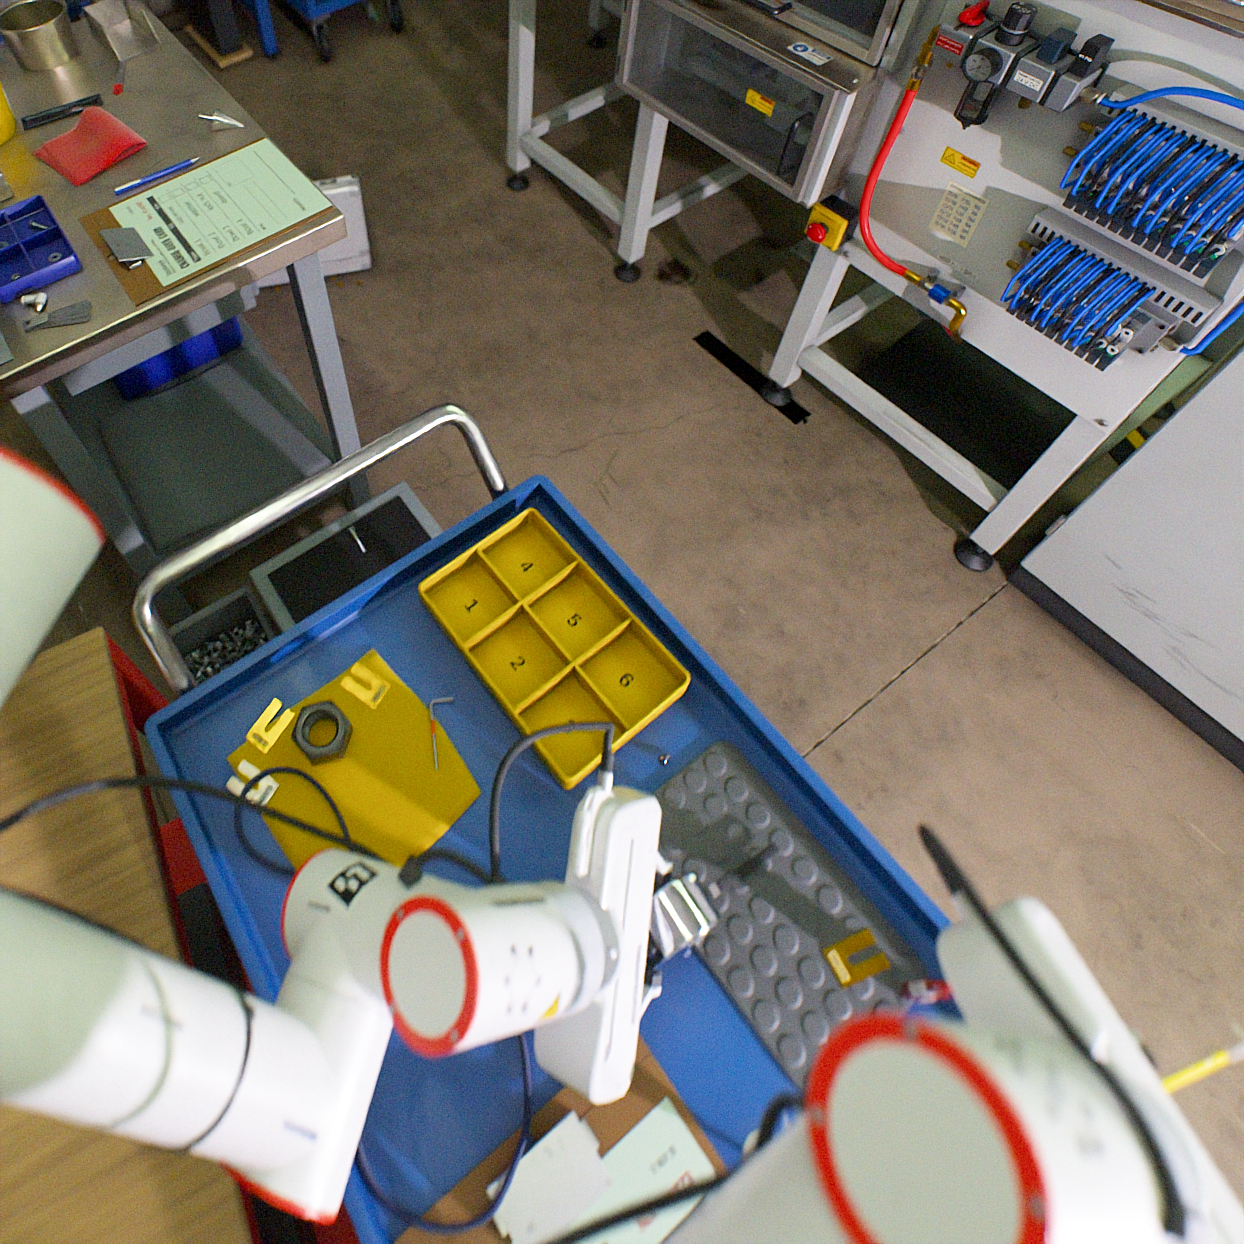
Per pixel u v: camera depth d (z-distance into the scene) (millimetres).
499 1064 681
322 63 3197
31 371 1127
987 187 1361
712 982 703
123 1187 659
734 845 762
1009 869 1439
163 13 3534
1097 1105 319
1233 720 1436
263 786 821
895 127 1402
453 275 2434
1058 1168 278
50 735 881
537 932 547
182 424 1920
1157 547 1407
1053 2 1162
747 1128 646
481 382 2182
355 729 850
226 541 875
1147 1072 413
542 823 787
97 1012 428
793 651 1694
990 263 1417
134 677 1013
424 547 940
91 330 1149
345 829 789
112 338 1167
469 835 785
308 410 1928
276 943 743
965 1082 294
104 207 1309
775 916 726
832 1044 328
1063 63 1155
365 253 2351
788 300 2278
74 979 425
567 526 970
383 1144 656
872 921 719
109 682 911
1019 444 1884
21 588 412
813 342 1922
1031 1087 300
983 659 1657
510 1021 515
